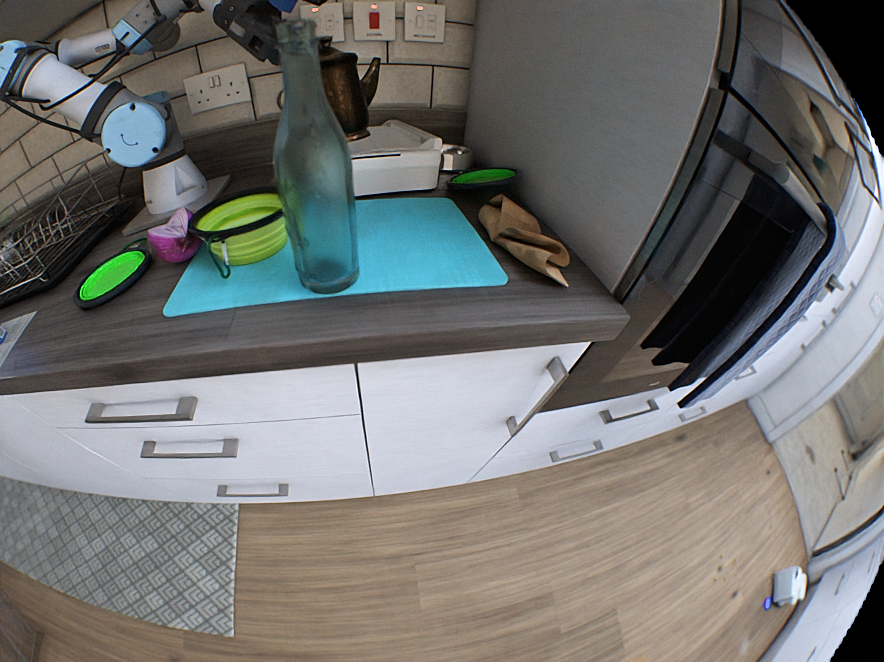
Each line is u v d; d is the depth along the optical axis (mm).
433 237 331
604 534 834
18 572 594
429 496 981
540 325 247
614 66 170
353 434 447
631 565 742
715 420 1061
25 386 229
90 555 750
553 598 725
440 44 422
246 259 297
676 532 775
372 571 827
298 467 557
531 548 842
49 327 265
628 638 575
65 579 655
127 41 164
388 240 327
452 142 598
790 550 477
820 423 841
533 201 393
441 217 368
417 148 388
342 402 363
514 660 614
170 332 246
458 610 737
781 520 609
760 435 947
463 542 875
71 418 339
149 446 408
